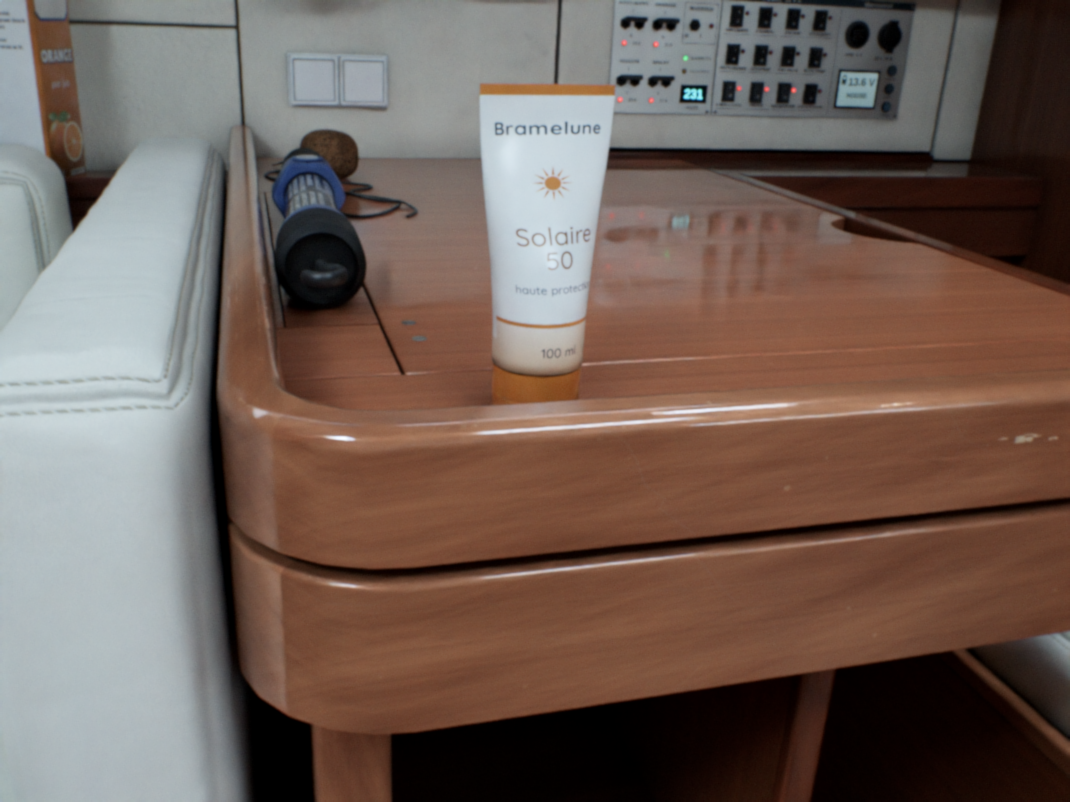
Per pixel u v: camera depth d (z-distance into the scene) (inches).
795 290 26.07
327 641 13.65
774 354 20.89
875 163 53.09
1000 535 16.02
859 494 14.88
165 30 42.45
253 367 14.48
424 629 13.64
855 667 40.77
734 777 22.58
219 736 15.50
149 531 13.47
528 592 13.89
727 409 13.84
